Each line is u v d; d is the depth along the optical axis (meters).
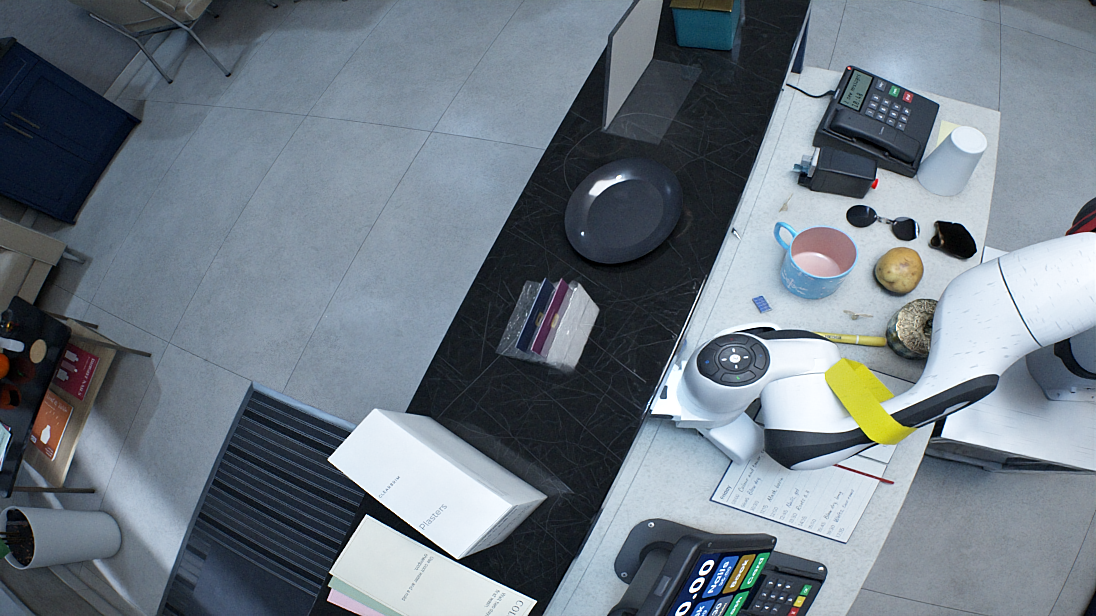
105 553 1.827
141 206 2.415
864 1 1.939
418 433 0.555
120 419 2.073
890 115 0.937
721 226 0.655
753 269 0.955
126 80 2.798
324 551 1.725
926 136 0.930
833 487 0.814
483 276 0.699
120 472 1.999
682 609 0.392
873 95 0.946
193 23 2.272
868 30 1.894
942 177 0.871
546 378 0.645
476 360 0.668
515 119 2.076
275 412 1.914
